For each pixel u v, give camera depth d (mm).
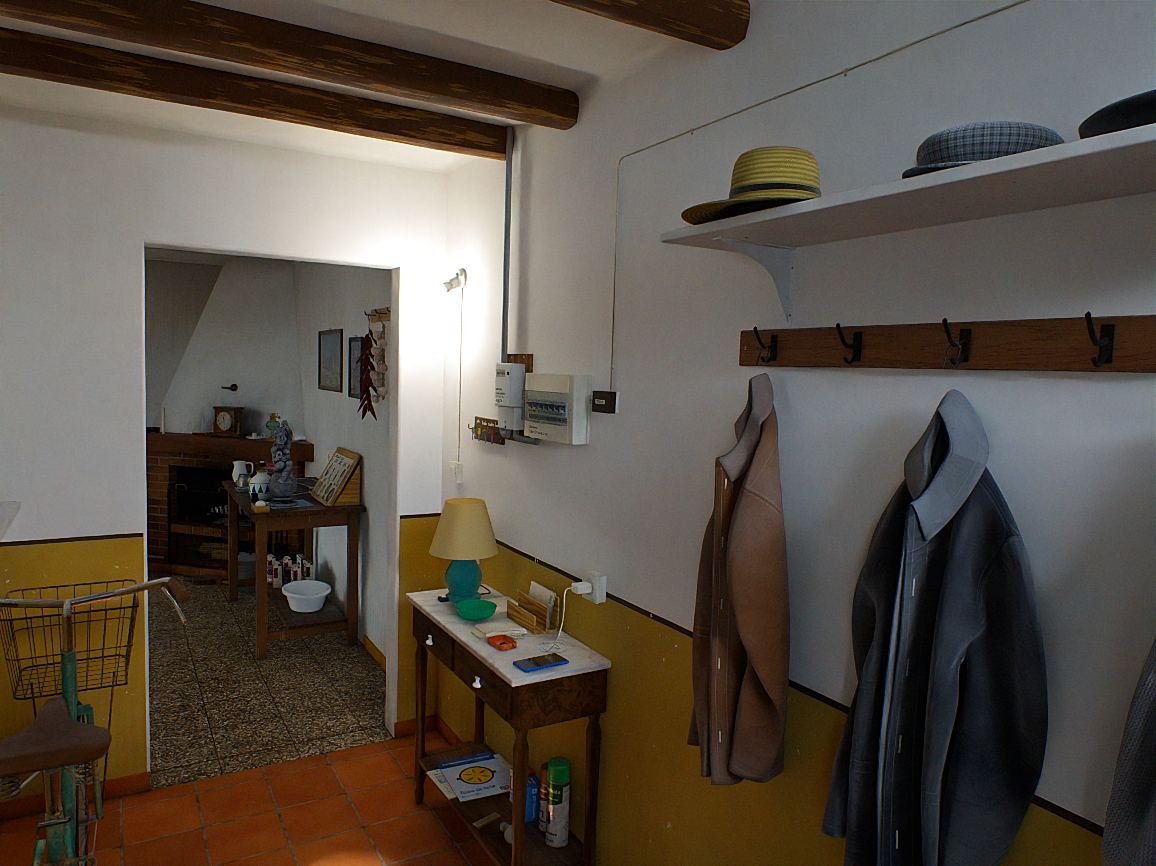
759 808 1810
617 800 2325
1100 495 1175
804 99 1671
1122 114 911
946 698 1251
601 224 2368
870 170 1527
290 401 6149
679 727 2065
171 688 3985
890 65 1484
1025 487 1273
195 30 1926
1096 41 1170
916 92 1436
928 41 1414
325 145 3152
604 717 2383
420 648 2953
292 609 4775
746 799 1847
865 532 1546
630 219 2235
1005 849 1265
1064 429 1219
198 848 2686
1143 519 1126
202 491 6030
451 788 2754
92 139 2776
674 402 2070
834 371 1609
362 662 4420
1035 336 1238
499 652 2376
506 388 2786
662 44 2071
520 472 2855
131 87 2268
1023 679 1220
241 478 5162
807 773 1683
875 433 1524
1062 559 1224
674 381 2069
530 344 2778
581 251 2471
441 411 3520
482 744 3095
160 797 2991
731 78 1865
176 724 3594
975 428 1301
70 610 2006
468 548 2789
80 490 2845
